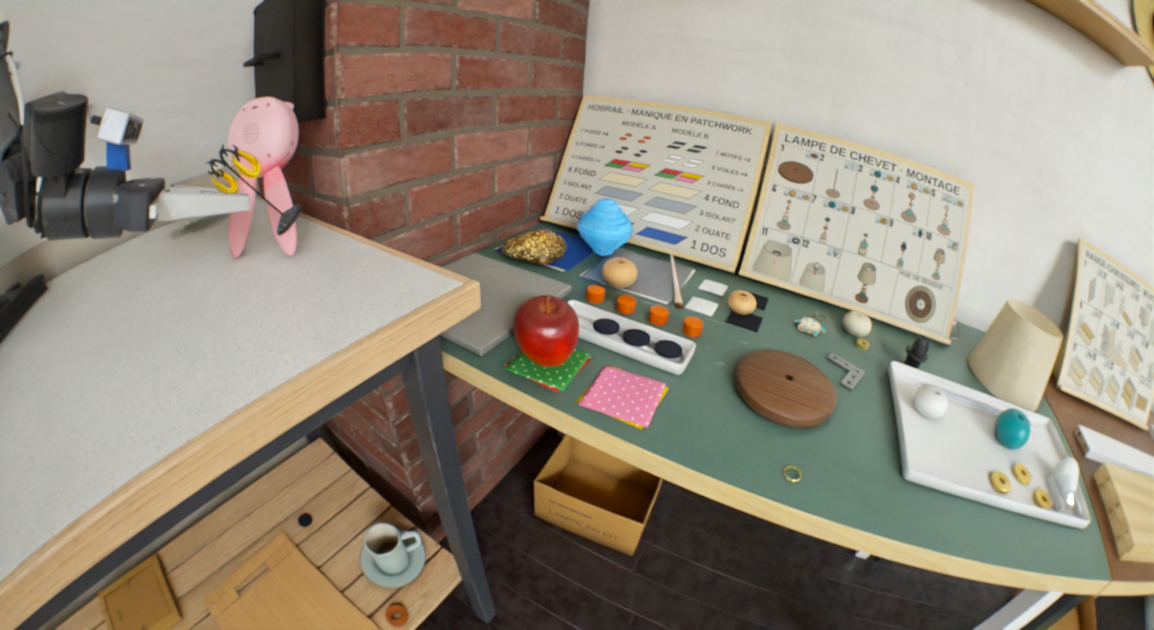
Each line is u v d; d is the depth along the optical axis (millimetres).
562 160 925
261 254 425
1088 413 346
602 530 971
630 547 957
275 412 229
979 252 597
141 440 162
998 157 508
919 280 591
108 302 287
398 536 648
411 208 623
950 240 564
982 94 483
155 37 330
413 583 642
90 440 140
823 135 684
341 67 429
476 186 740
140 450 155
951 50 488
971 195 543
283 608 513
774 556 950
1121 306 327
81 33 193
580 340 532
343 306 337
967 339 585
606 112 887
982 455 328
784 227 711
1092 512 184
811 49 653
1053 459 286
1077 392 382
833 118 688
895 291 612
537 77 786
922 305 586
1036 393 375
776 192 721
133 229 179
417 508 861
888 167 625
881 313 622
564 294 627
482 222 786
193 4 354
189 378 224
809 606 794
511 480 1178
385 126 527
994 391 432
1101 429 300
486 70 659
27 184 105
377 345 302
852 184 657
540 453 1284
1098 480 215
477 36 610
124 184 185
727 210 760
